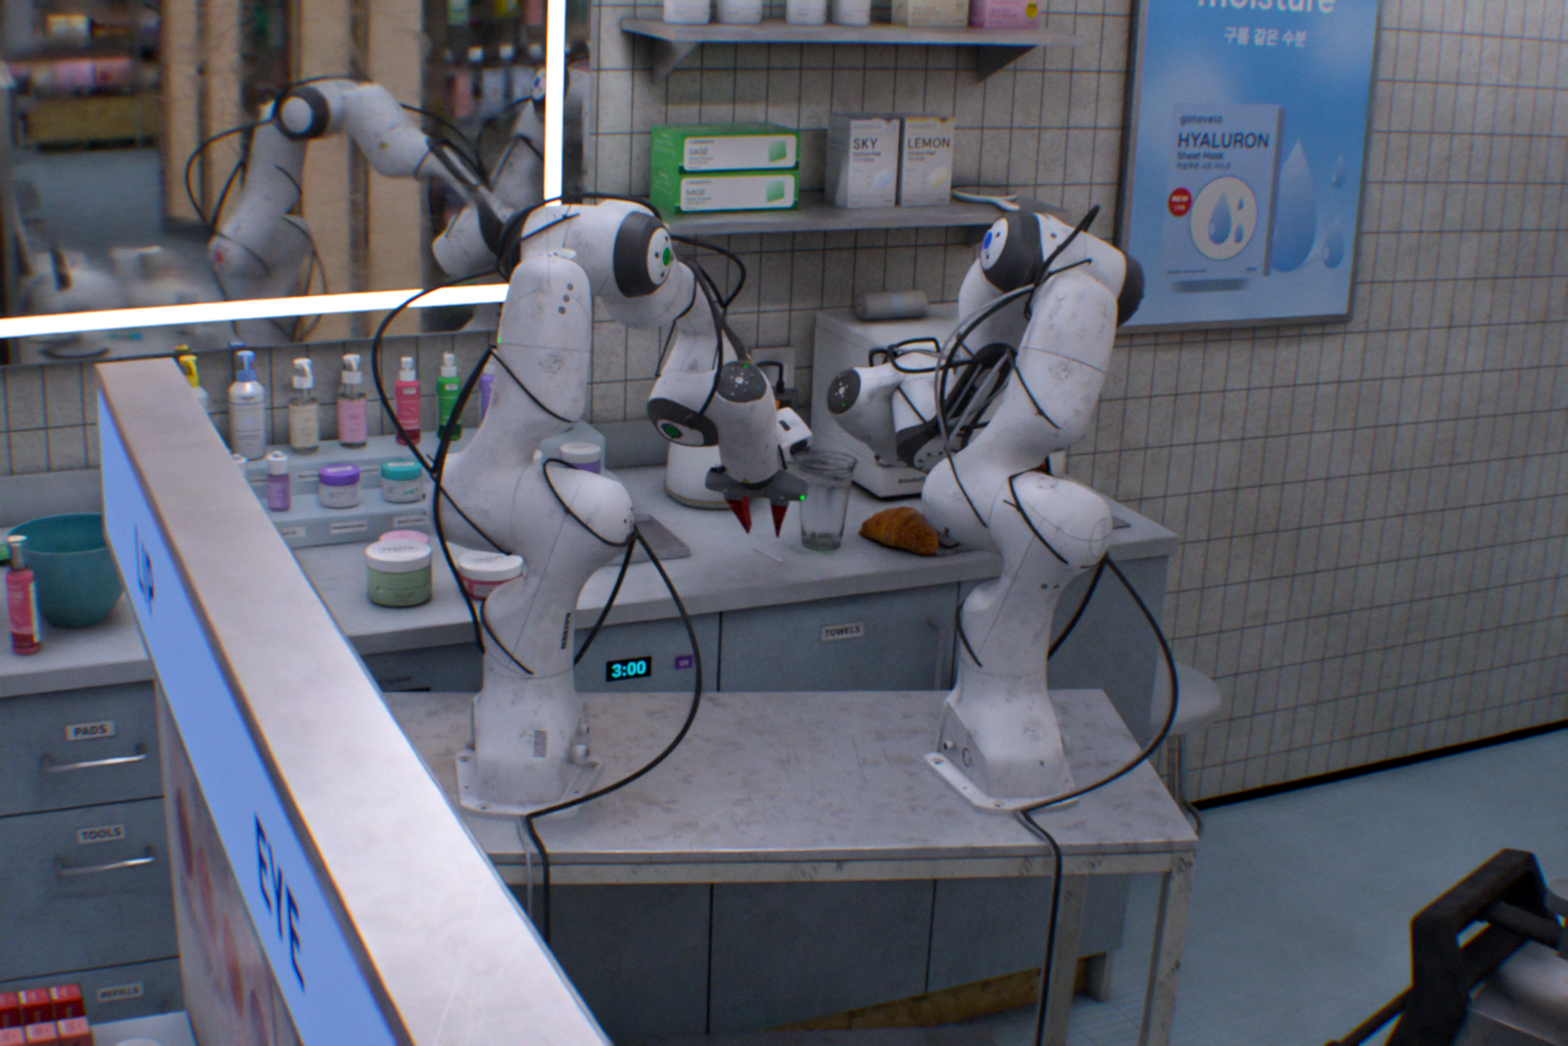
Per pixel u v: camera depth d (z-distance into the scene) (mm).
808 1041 2781
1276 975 3596
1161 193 3680
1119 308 2482
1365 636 4306
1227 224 3768
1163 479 3921
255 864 853
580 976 2974
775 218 3139
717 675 2923
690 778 2445
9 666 2458
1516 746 4619
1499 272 4152
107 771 2552
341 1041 705
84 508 3013
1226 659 4144
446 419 3154
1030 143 3553
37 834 2535
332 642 900
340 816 738
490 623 2359
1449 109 3953
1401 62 3861
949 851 2305
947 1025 3410
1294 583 4162
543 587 2319
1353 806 4289
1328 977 3591
